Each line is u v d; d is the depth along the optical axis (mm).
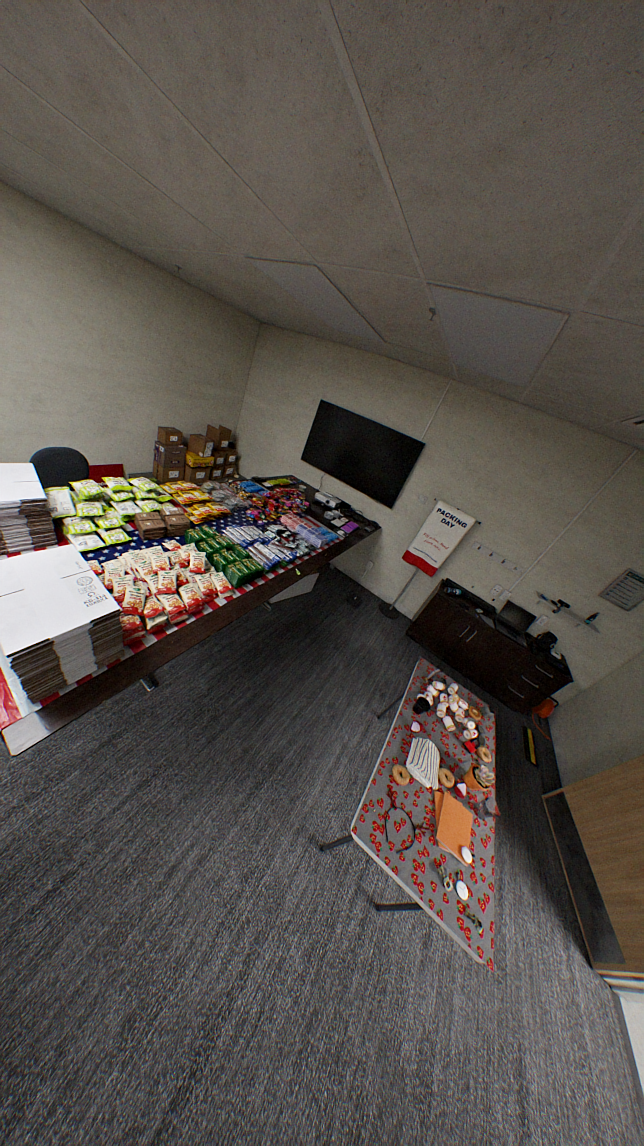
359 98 479
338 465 3415
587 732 2256
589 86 345
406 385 2785
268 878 1222
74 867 1046
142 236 1700
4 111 846
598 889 1399
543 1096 903
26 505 1200
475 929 826
